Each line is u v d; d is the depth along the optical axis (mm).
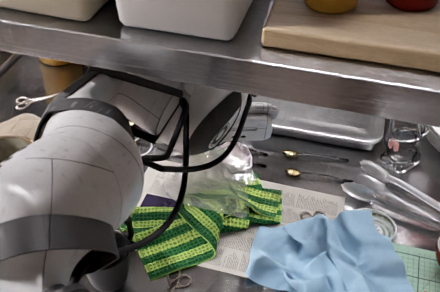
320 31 576
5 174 469
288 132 1363
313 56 582
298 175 1274
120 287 1059
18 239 442
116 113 614
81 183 492
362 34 572
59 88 1518
